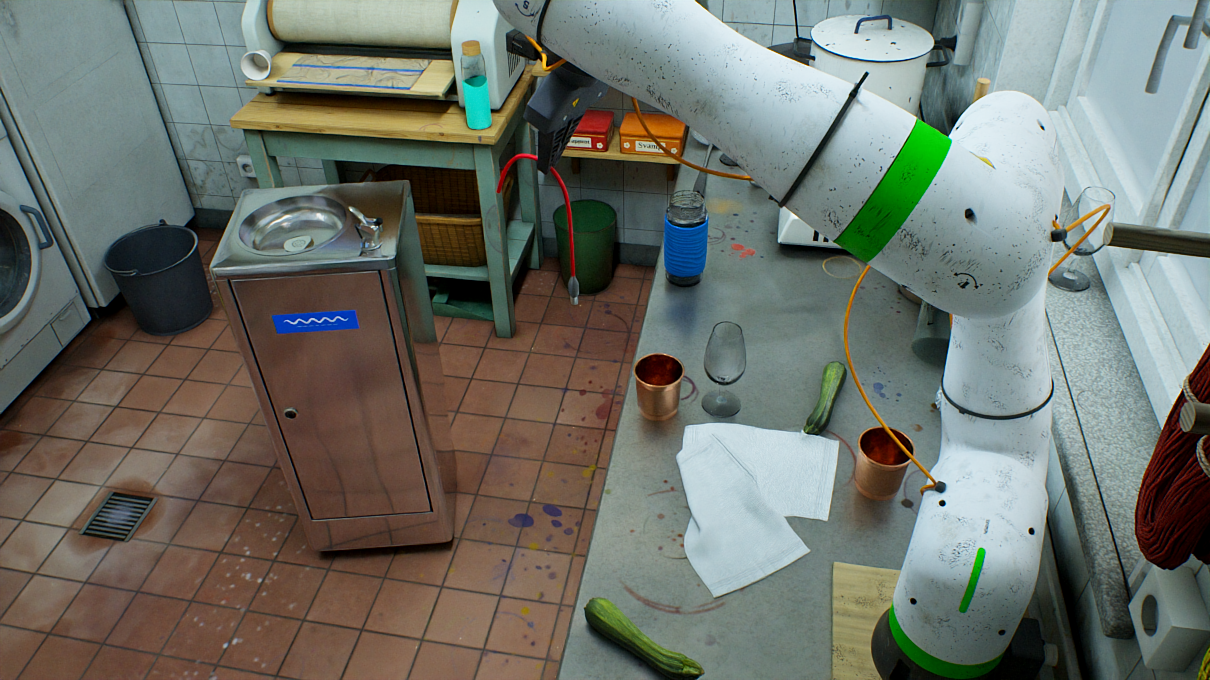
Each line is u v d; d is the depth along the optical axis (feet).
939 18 8.132
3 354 8.862
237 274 5.687
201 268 9.907
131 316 10.206
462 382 9.240
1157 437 3.761
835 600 3.873
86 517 7.959
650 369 4.835
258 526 7.856
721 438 4.577
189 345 9.785
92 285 9.807
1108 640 3.322
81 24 9.165
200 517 7.943
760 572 4.027
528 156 3.734
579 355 9.526
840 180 2.389
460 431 8.703
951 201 2.342
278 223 6.311
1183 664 2.722
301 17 8.519
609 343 9.667
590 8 2.457
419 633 7.019
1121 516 3.447
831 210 2.444
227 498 8.107
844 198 2.404
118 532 7.818
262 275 5.707
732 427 4.723
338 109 8.653
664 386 4.589
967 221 2.344
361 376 6.300
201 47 9.970
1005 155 2.513
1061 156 5.426
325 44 9.368
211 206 11.392
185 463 8.445
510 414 8.869
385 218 6.068
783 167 2.450
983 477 3.305
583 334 9.790
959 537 3.112
